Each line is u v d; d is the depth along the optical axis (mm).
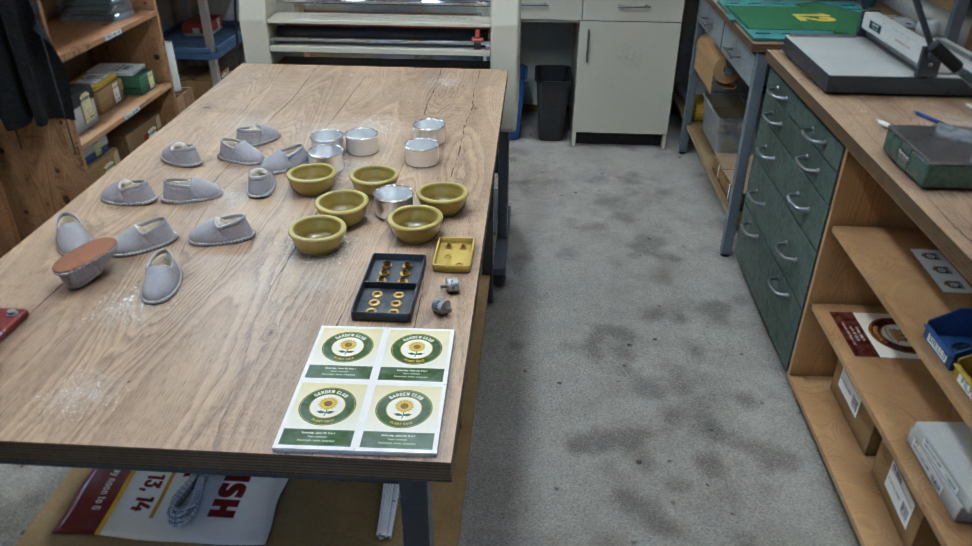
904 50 2281
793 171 2436
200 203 1637
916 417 1834
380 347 1182
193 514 1428
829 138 2151
